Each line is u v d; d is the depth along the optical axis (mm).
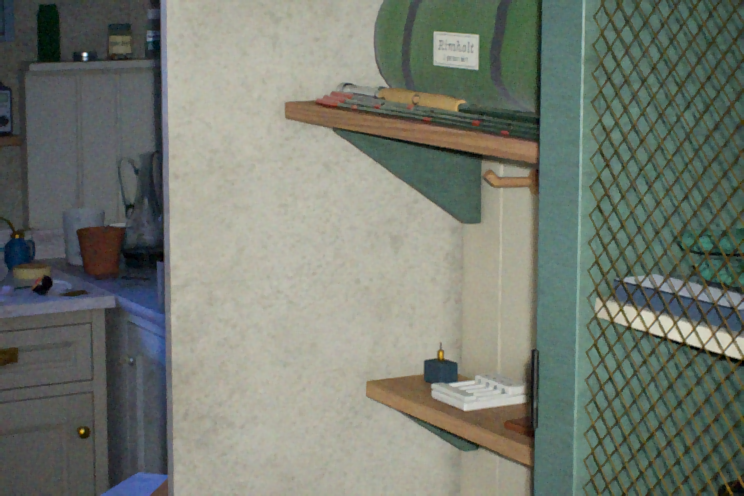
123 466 4576
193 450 2438
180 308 2400
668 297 1600
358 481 2568
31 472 4482
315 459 2530
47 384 4470
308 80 2443
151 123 5132
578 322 1615
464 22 2230
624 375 1708
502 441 2244
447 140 2071
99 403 4533
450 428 2348
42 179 5002
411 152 2459
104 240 4729
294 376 2496
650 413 1729
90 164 5062
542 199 1645
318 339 2506
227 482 2469
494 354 2525
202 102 2374
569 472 1642
